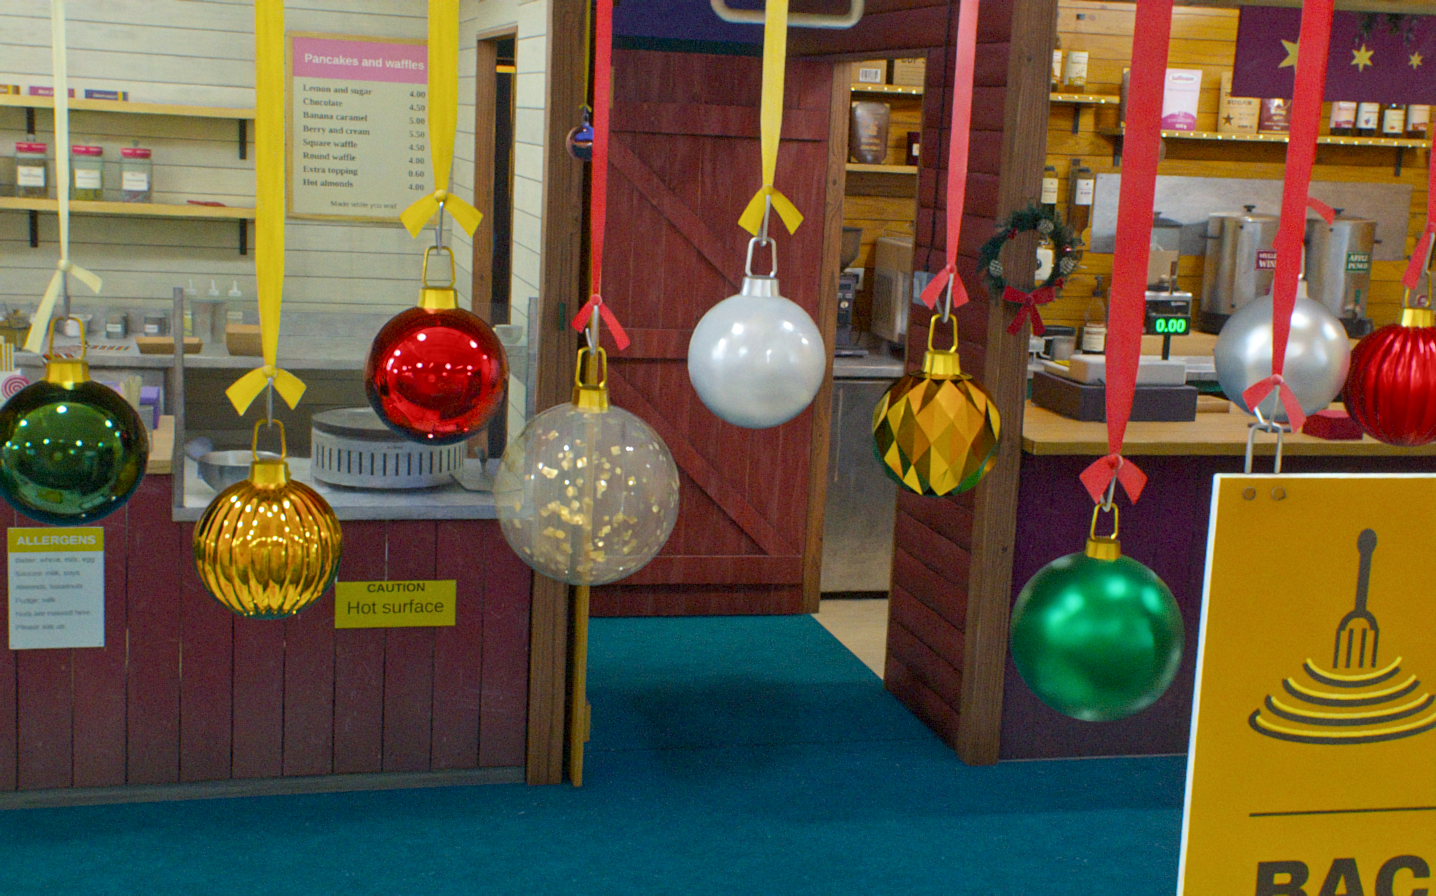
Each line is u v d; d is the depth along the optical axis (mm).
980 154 5210
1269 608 841
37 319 732
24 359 6086
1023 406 5128
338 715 4826
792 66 6416
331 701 4815
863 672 6139
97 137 6617
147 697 4696
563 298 4750
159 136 6667
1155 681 855
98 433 729
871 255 7417
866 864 4558
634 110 6304
